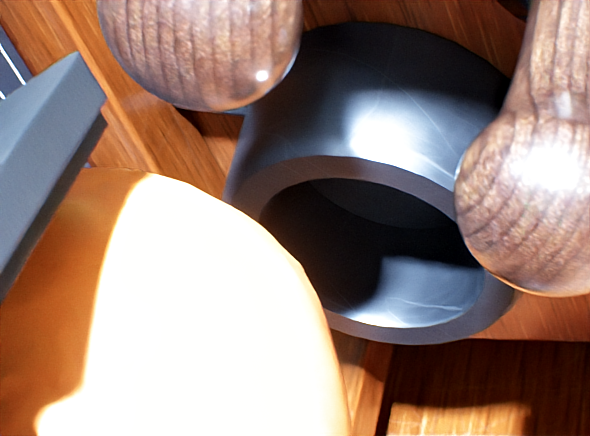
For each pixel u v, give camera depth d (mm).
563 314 484
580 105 297
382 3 391
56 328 139
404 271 446
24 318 140
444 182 378
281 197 434
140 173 158
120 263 143
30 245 123
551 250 292
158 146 431
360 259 450
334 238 450
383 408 546
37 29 392
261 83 282
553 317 487
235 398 141
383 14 395
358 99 384
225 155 465
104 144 426
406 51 391
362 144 377
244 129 412
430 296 436
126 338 139
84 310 140
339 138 379
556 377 526
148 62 278
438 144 379
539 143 288
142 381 137
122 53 282
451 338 435
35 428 134
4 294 116
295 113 390
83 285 141
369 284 446
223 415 140
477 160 296
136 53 278
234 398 141
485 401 532
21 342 140
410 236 453
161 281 142
